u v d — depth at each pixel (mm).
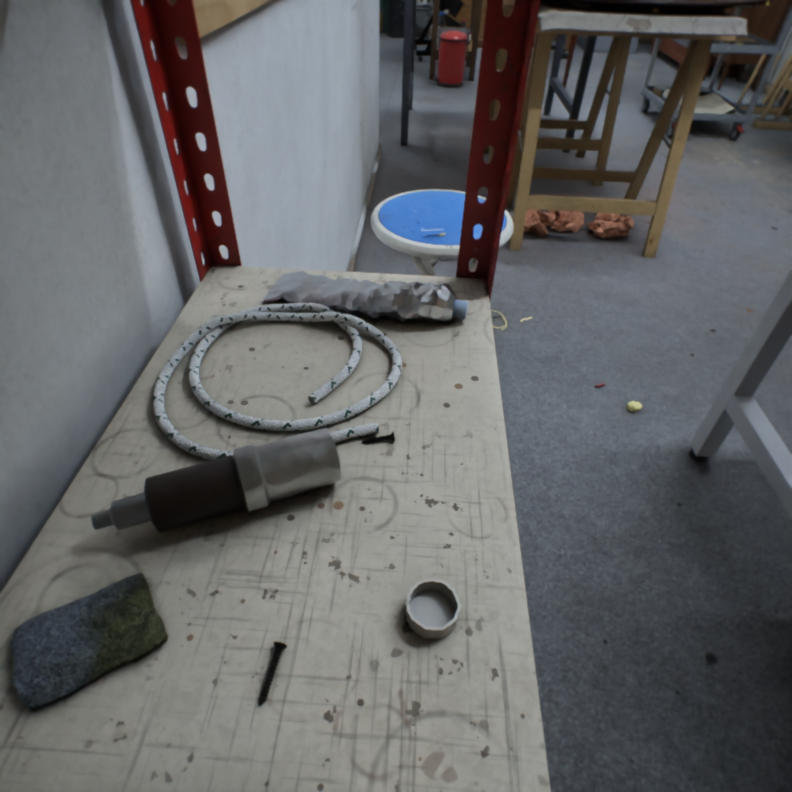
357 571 325
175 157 497
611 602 1041
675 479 1271
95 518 320
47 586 314
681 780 829
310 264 1254
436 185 2592
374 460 391
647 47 5409
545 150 3006
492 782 248
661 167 2842
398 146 3004
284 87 937
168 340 492
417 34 5177
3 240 326
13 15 323
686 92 1831
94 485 369
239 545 337
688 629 1004
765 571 1097
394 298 499
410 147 2996
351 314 530
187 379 453
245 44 728
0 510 337
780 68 3948
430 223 1212
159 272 525
